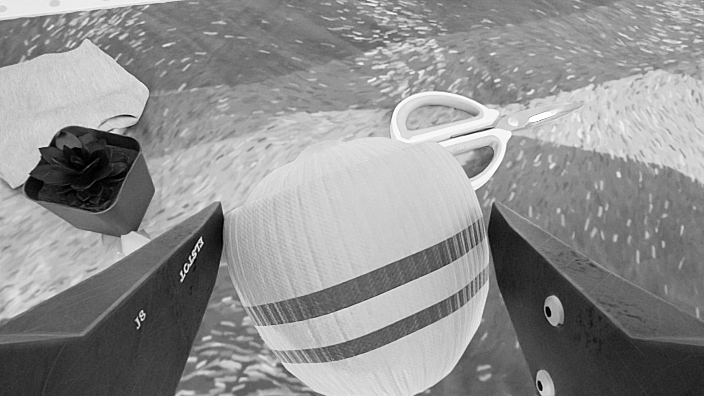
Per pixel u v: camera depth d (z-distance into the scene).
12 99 0.414
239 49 0.470
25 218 0.368
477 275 0.123
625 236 0.407
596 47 0.516
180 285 0.102
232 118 0.430
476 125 0.435
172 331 0.100
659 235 0.410
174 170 0.400
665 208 0.424
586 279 0.088
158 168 0.399
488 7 0.532
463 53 0.494
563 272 0.090
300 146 0.422
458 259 0.115
